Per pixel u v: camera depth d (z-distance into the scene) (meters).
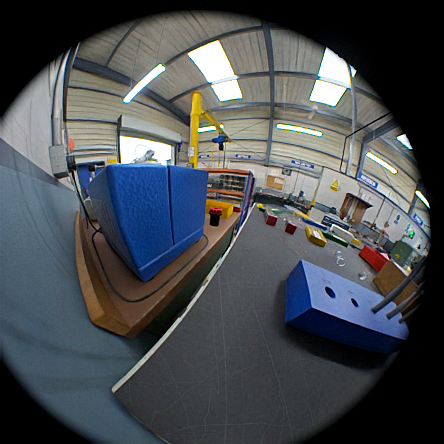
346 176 0.850
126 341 0.102
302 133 2.096
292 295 0.060
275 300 0.068
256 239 0.156
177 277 0.204
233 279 0.090
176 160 4.961
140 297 0.156
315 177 2.688
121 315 0.122
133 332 0.115
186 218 0.217
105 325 0.072
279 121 2.341
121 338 0.097
